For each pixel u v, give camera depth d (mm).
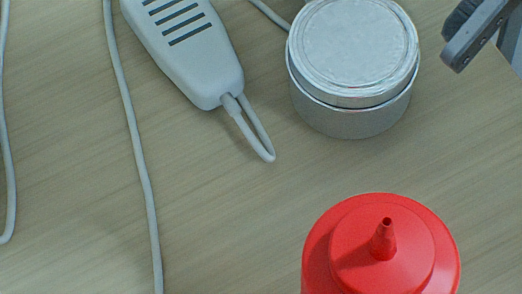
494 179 664
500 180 664
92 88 693
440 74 693
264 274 643
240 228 654
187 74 671
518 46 1816
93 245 651
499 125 679
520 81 691
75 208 661
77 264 647
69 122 683
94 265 646
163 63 681
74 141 678
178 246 650
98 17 713
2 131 677
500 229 652
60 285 642
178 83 681
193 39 679
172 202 661
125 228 655
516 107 683
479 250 647
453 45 477
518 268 642
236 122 672
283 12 713
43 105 688
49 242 652
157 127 681
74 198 663
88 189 665
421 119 681
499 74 693
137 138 674
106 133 680
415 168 668
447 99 686
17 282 643
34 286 642
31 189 666
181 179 667
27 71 698
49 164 672
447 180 665
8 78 696
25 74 697
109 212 659
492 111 683
